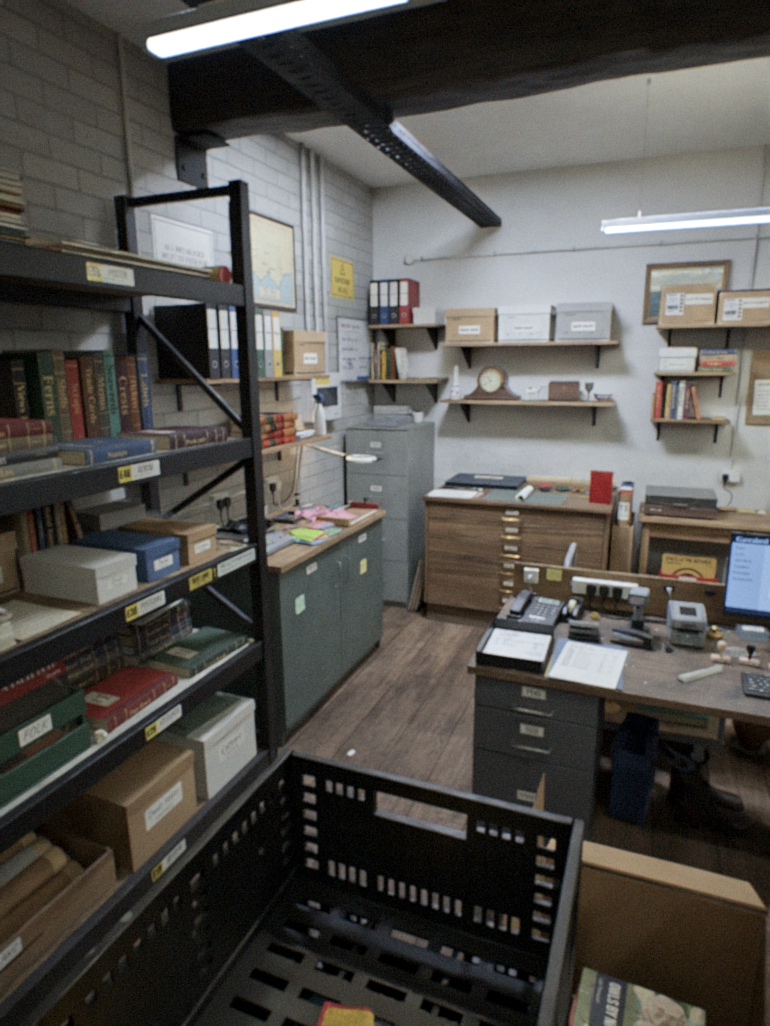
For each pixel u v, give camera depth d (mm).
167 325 2803
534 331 4324
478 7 2267
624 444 4508
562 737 2168
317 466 4345
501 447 4843
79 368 2125
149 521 2496
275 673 2942
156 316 2815
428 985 674
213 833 649
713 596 2553
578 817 2208
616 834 2442
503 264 4557
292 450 4023
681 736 2805
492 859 703
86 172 2434
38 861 1991
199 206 3041
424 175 3258
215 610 2997
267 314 3138
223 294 2278
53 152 2296
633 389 4410
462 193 3611
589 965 1393
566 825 660
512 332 4383
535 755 2220
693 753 2851
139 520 2513
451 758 2925
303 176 3824
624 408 4458
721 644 2210
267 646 2733
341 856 784
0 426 1614
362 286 4771
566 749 2171
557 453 4696
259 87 2633
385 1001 657
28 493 1618
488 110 3321
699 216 2973
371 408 5104
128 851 2125
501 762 2276
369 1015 635
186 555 2323
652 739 2570
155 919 573
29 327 2267
